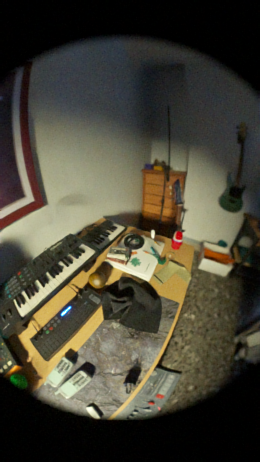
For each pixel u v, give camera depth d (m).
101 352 0.250
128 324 0.338
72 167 0.668
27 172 0.428
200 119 0.857
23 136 0.329
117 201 1.235
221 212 1.285
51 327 0.284
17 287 0.337
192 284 1.153
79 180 0.752
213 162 1.061
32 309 0.286
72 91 0.395
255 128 0.479
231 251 1.328
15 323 0.213
